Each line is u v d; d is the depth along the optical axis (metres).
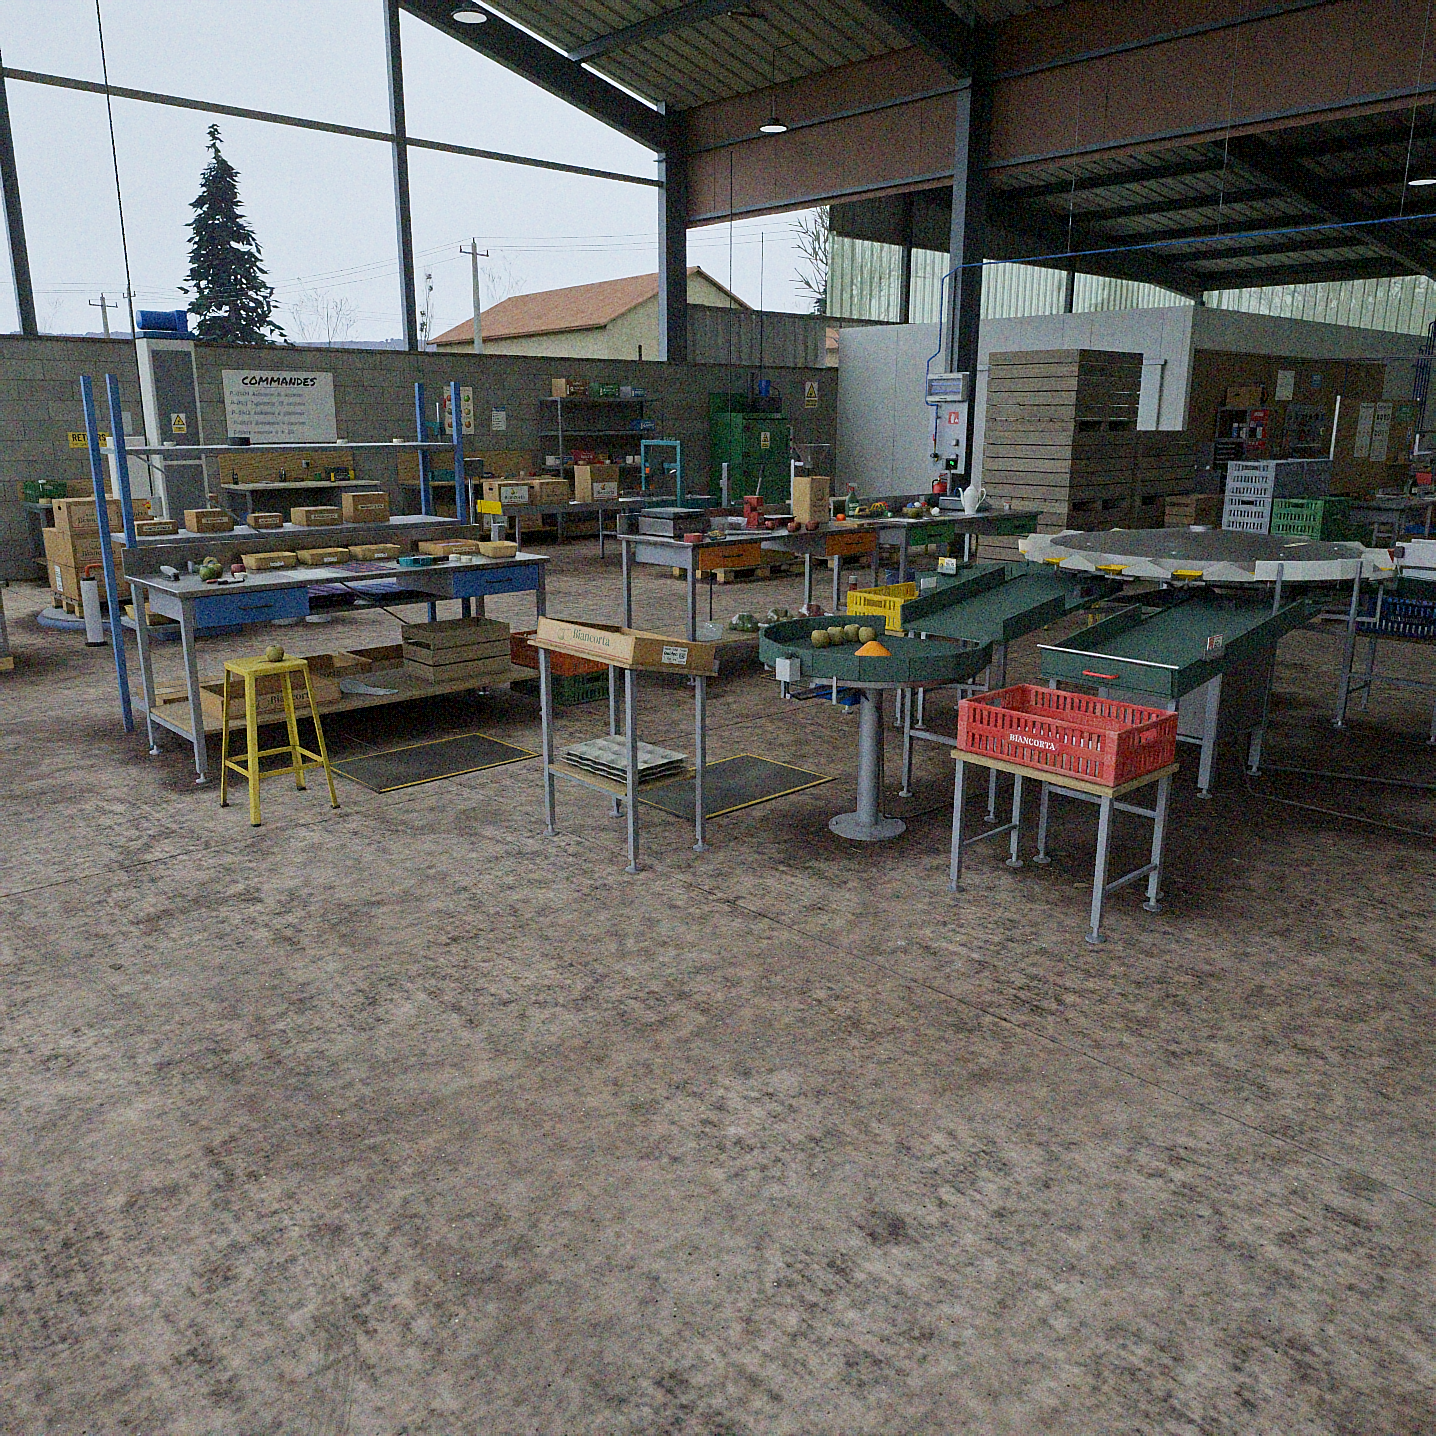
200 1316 2.235
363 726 6.468
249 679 4.815
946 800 5.244
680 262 17.422
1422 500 10.998
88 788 5.387
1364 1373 2.108
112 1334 2.191
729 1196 2.582
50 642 8.829
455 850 4.630
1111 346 16.275
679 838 4.766
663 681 7.577
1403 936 3.881
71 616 9.522
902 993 3.491
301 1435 1.975
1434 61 10.204
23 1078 3.035
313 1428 1.989
